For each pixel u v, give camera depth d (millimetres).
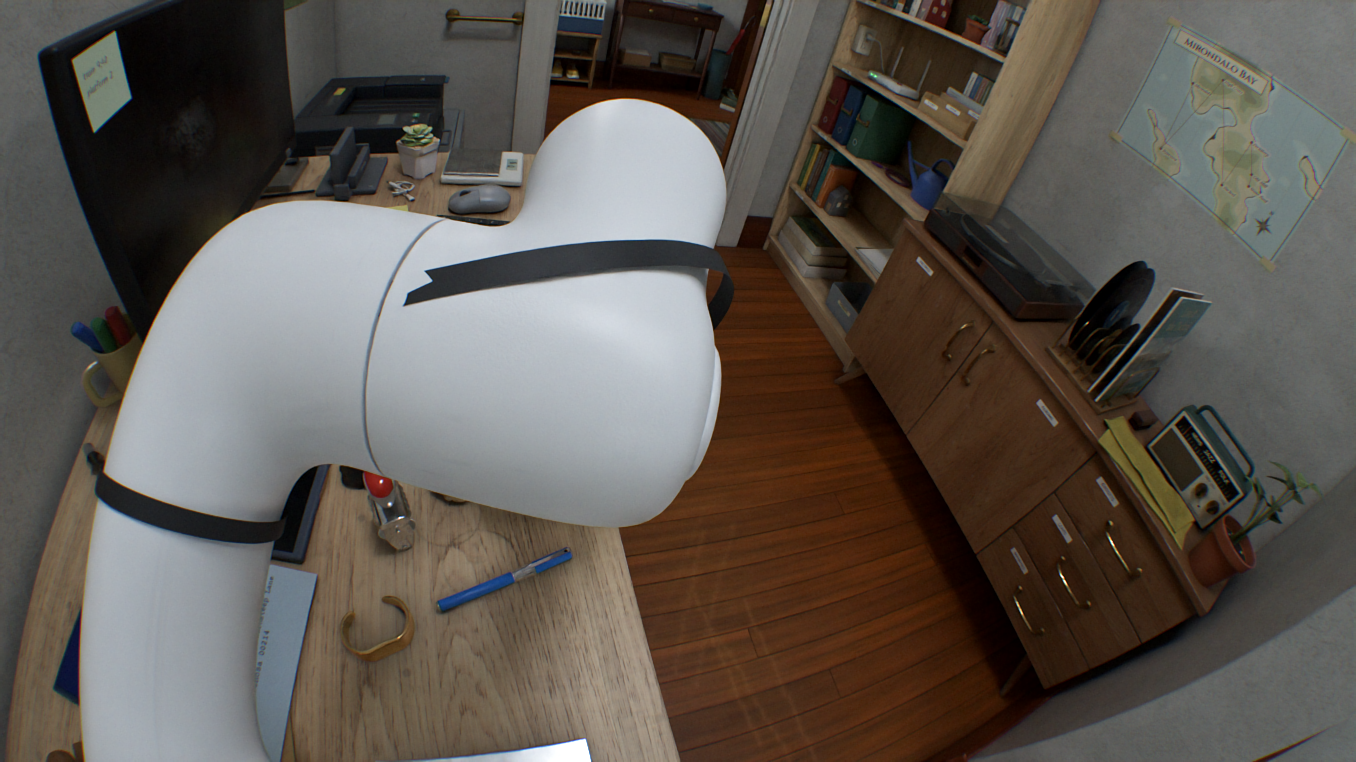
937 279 1339
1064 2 985
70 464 366
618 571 471
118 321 377
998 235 1189
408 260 117
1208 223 839
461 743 325
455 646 384
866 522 1458
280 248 112
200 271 107
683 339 123
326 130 999
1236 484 637
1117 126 1057
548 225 132
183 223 382
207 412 104
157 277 342
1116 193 1101
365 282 112
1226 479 662
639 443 116
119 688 73
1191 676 431
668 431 118
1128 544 772
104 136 240
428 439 114
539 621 419
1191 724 388
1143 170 1004
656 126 165
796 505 1462
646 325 120
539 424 113
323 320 109
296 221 119
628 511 126
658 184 147
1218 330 836
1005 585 1080
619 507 124
